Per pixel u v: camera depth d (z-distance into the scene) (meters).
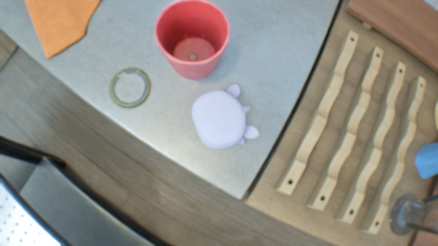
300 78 0.487
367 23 0.535
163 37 0.449
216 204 1.133
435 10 0.581
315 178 0.434
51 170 0.962
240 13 0.542
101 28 0.532
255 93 0.478
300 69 0.494
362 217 0.397
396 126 0.463
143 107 0.469
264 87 0.482
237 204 1.132
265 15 0.540
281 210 0.414
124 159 1.215
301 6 0.549
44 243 0.412
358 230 0.387
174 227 1.091
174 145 0.444
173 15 0.452
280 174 0.440
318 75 0.510
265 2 0.552
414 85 0.474
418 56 0.498
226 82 0.486
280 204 0.419
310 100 0.491
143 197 1.146
